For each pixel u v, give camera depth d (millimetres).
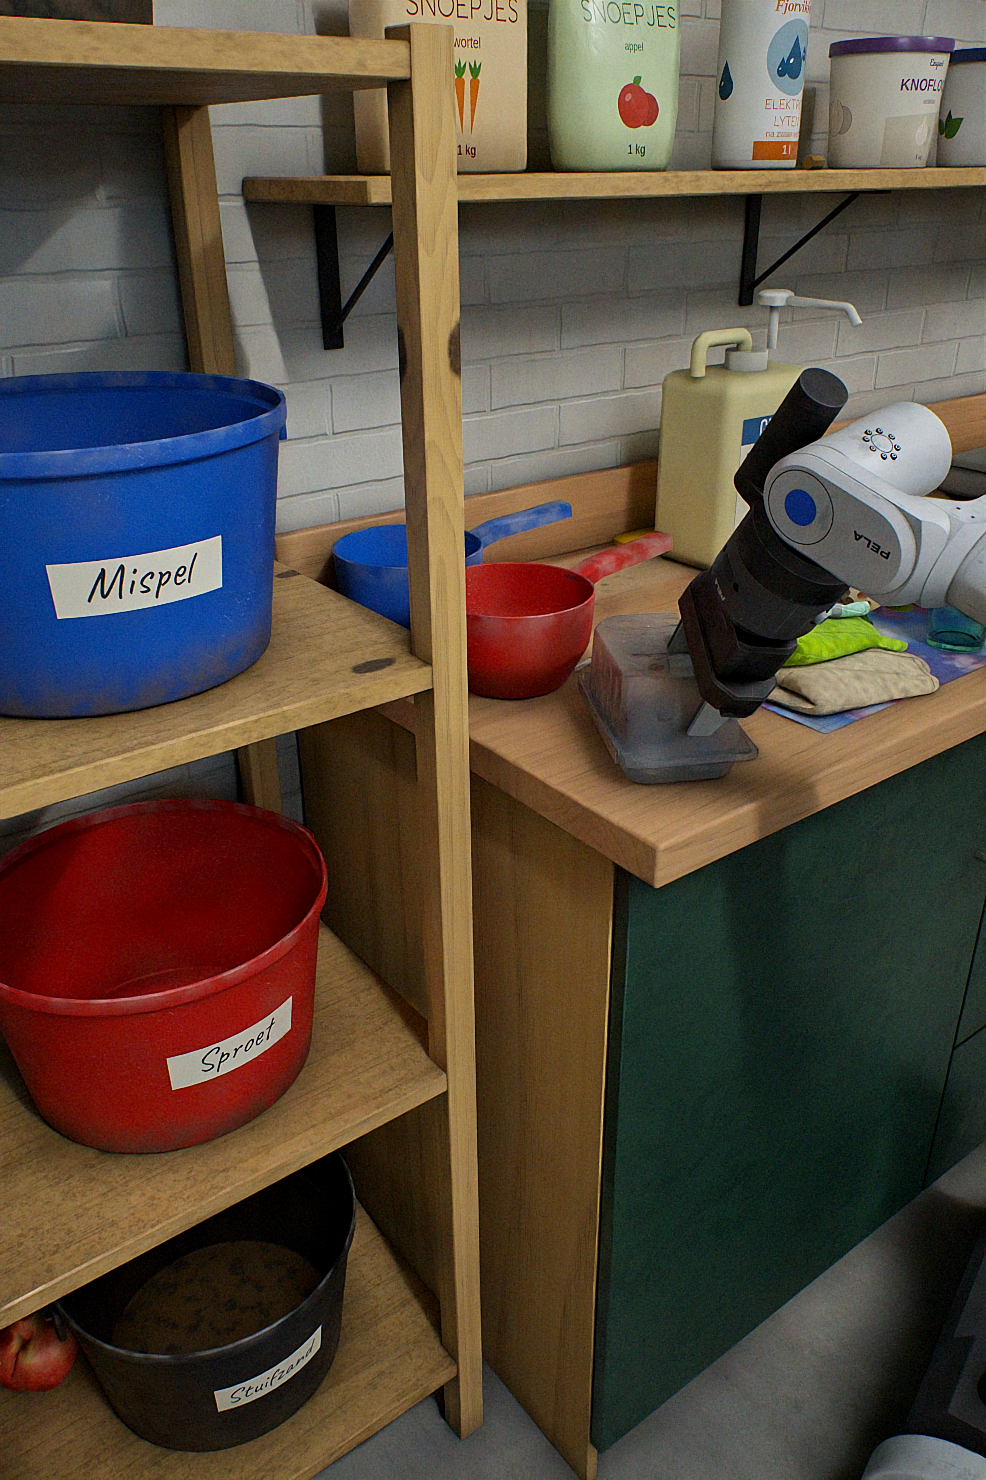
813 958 1170
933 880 1274
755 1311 1395
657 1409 1407
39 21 610
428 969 1088
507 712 1096
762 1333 1498
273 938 1221
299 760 1420
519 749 1026
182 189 1050
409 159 769
